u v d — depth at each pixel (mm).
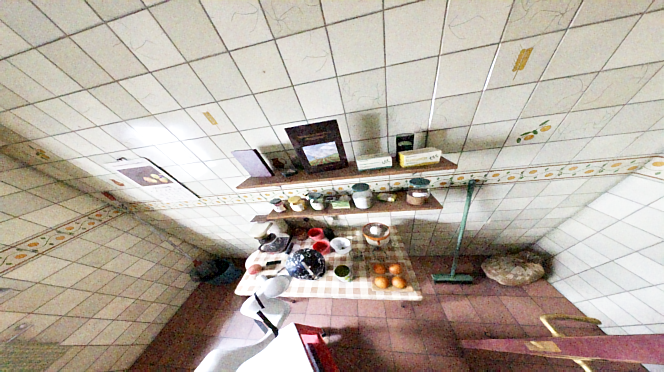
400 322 1150
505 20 423
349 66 513
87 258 1074
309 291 851
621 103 546
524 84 524
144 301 1289
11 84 611
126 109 659
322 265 820
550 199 905
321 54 495
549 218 1036
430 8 415
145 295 1301
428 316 1155
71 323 978
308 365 676
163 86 588
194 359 1146
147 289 1319
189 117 669
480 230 1184
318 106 608
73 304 996
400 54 485
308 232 1159
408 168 607
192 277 1518
